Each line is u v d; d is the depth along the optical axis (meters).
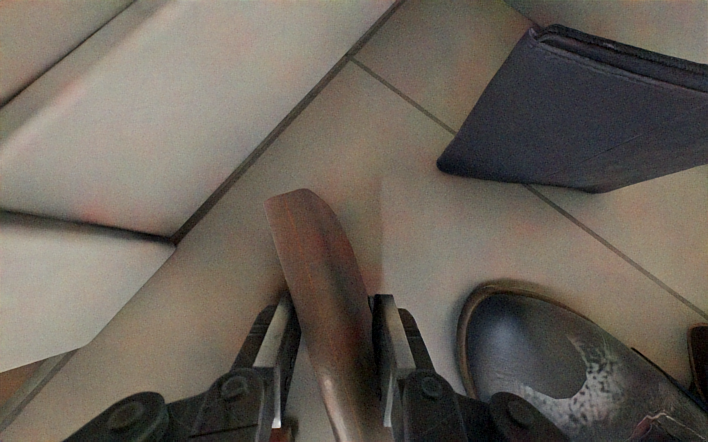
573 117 0.097
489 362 0.124
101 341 0.140
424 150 0.172
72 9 0.070
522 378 0.116
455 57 0.187
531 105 0.097
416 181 0.168
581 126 0.100
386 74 0.181
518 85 0.092
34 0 0.064
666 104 0.083
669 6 0.149
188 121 0.109
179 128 0.108
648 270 0.168
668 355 0.158
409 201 0.165
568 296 0.161
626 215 0.174
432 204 0.166
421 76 0.183
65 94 0.072
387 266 0.157
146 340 0.141
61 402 0.133
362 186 0.165
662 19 0.155
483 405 0.063
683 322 0.163
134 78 0.082
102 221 0.106
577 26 0.182
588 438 0.109
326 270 0.084
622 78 0.079
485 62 0.188
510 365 0.119
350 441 0.074
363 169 0.167
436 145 0.174
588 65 0.078
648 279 0.166
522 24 0.197
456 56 0.188
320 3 0.129
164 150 0.108
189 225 0.154
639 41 0.168
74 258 0.097
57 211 0.089
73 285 0.104
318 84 0.176
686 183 0.181
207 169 0.138
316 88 0.175
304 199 0.088
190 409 0.057
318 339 0.078
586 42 0.073
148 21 0.077
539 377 0.114
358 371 0.079
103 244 0.104
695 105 0.082
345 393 0.076
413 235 0.162
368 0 0.161
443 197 0.167
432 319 0.153
